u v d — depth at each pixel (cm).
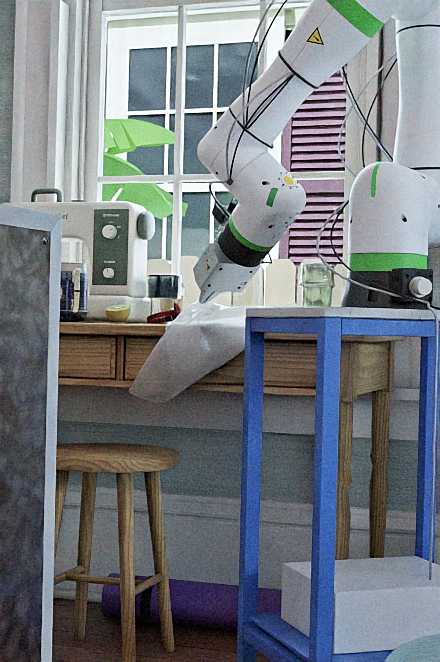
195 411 281.4
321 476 164.8
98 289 257.8
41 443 115.0
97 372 231.1
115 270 256.3
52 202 262.8
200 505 281.1
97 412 290.1
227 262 210.0
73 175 296.1
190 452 283.6
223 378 222.2
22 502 112.2
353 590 174.2
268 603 256.4
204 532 279.9
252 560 195.5
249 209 199.7
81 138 298.6
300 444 274.3
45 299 115.1
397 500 266.5
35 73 297.1
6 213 108.8
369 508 258.9
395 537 264.4
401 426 264.5
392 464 267.0
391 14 189.1
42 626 115.9
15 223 110.1
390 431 265.4
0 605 109.3
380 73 267.1
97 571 289.4
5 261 108.8
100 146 300.3
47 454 116.1
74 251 297.9
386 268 180.8
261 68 284.9
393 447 266.9
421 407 208.4
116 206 256.4
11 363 110.1
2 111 301.9
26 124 297.8
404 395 261.4
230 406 278.4
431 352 207.0
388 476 267.3
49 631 117.1
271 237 202.3
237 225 203.0
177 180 292.2
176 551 282.3
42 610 115.9
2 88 302.0
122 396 287.9
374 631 174.8
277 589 261.0
